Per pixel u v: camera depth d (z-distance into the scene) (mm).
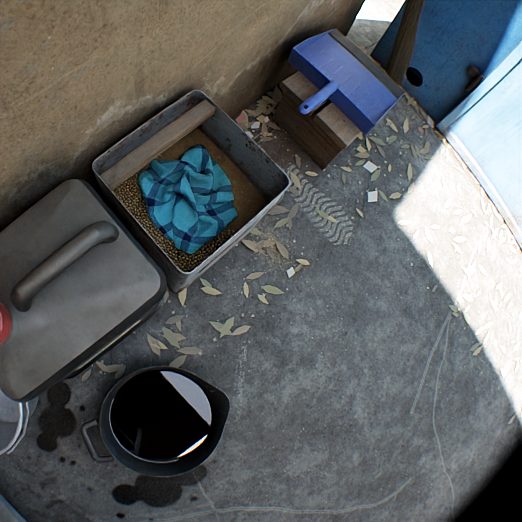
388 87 783
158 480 699
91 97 482
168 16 444
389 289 833
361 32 1090
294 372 778
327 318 814
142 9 401
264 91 970
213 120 676
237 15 551
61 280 487
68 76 415
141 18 414
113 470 706
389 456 696
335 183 916
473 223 887
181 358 788
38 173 537
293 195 904
